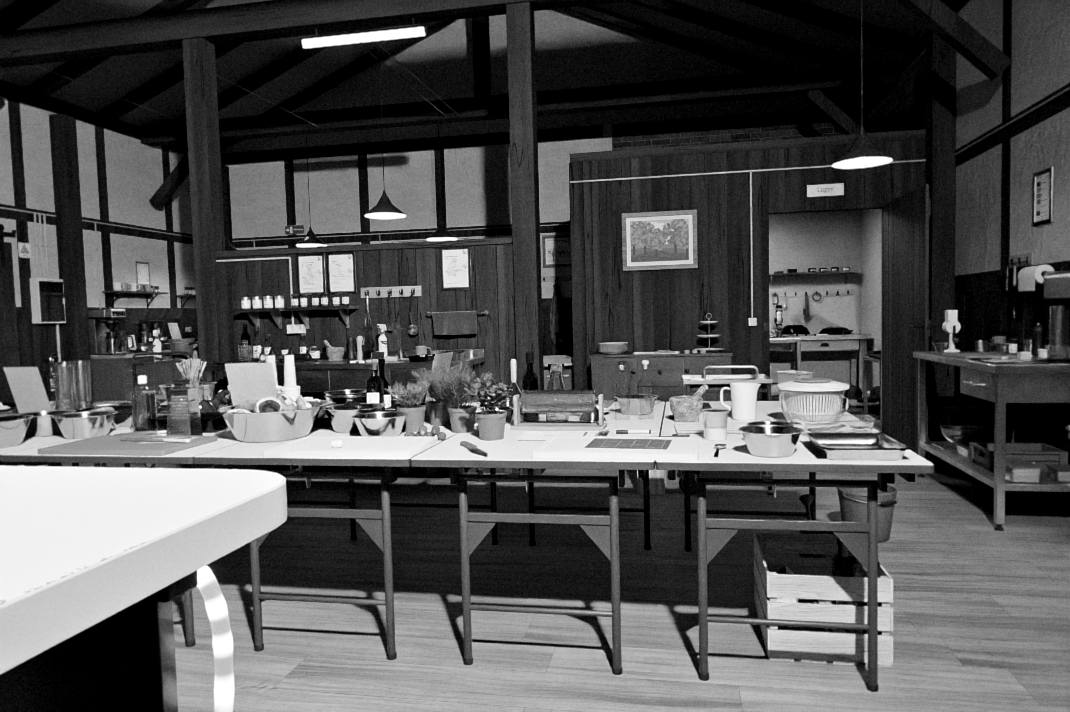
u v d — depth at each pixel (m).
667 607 3.042
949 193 6.109
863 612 2.489
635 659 2.592
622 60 9.744
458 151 10.237
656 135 9.735
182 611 3.138
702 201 6.650
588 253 6.873
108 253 8.818
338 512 2.648
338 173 10.588
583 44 9.826
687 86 8.072
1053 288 4.239
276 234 10.828
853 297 9.386
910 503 4.548
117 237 8.967
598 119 9.850
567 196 9.991
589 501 4.807
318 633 2.879
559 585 3.323
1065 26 4.336
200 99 6.010
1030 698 2.267
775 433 2.449
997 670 2.445
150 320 9.094
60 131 7.994
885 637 2.480
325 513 2.658
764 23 7.977
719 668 2.510
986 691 2.315
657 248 6.737
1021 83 4.903
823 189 6.447
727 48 9.096
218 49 8.332
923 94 6.911
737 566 3.508
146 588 0.407
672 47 9.614
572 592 3.235
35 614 0.337
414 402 3.052
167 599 0.518
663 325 6.784
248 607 3.163
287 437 2.900
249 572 3.608
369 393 3.351
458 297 5.744
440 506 3.990
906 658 2.546
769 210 6.547
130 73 8.253
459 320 5.677
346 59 9.958
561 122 9.945
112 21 6.105
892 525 4.100
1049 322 4.580
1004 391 3.902
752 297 6.601
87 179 8.526
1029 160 4.807
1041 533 3.887
